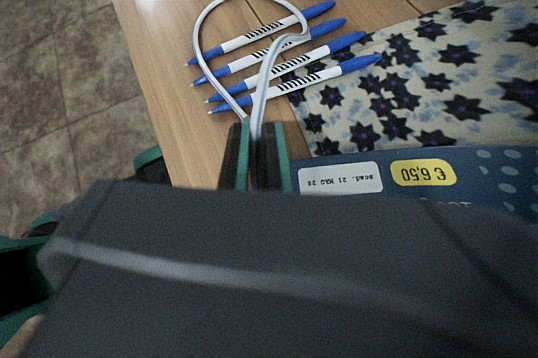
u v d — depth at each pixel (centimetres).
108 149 121.5
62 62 147.2
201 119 22.2
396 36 19.3
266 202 5.9
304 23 19.8
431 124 16.7
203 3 26.0
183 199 6.5
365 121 18.1
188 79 23.8
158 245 5.5
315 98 19.9
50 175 125.9
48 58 151.7
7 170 134.5
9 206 127.0
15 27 171.7
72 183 121.1
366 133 17.8
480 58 17.2
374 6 20.7
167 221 6.0
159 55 25.5
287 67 20.5
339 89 19.5
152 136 117.4
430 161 14.0
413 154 14.4
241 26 24.0
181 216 6.1
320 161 16.0
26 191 126.9
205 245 5.3
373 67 19.1
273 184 7.8
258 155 11.8
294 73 21.0
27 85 149.7
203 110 22.4
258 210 5.7
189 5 26.4
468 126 16.1
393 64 18.7
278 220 5.4
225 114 21.8
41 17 166.5
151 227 5.9
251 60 21.8
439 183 13.6
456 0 18.9
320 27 20.7
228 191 6.5
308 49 21.4
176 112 23.1
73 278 5.3
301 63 20.4
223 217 5.8
